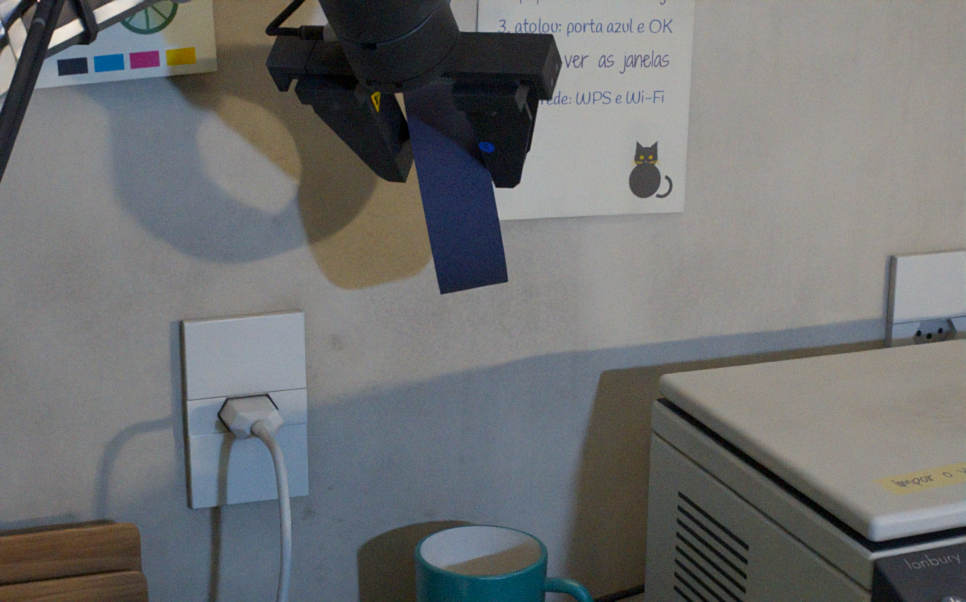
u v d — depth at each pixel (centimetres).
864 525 88.1
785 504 95.5
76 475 106.4
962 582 86.6
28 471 105.2
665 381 109.1
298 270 108.1
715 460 103.1
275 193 106.3
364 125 92.2
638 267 116.3
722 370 110.5
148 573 109.7
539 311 114.6
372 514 114.1
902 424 100.9
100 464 106.7
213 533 110.5
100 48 99.8
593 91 111.8
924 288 123.8
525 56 85.6
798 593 94.9
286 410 109.1
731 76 115.1
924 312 124.3
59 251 102.5
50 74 99.1
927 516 88.5
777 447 97.2
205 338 106.1
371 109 90.9
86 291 103.7
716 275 118.5
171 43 101.2
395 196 109.0
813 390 106.8
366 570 115.0
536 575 105.7
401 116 94.5
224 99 103.7
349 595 115.0
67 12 68.1
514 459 116.7
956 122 122.3
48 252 102.3
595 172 113.2
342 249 108.7
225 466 108.7
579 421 117.7
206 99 103.3
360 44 83.9
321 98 89.9
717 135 115.8
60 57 99.1
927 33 119.6
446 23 85.2
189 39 101.5
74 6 68.2
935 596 85.4
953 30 120.3
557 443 117.5
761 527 98.4
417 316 111.6
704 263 118.0
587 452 118.5
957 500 89.6
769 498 97.2
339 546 113.8
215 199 105.1
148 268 104.7
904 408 103.6
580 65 111.0
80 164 101.6
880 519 87.6
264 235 106.7
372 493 113.7
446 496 115.6
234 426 105.5
